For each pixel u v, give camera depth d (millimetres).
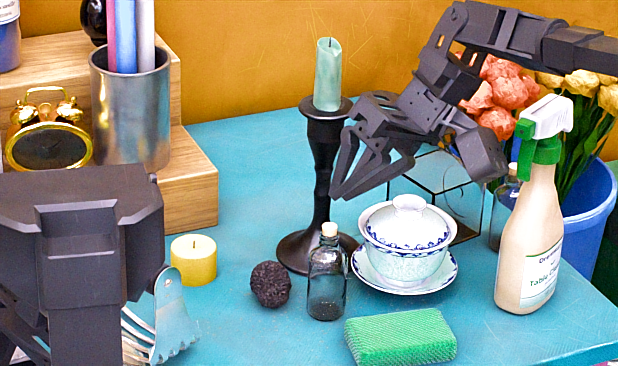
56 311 747
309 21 1752
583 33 1193
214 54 1714
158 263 772
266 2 1712
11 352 1194
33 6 1580
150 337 1338
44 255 732
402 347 1299
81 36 1593
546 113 1296
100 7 1496
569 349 1348
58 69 1512
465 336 1361
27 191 772
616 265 2004
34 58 1535
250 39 1727
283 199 1583
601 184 1844
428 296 1420
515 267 1369
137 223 759
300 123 1753
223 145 1693
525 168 1310
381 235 1383
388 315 1342
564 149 1791
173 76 1552
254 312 1383
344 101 1401
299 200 1582
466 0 1280
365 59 1817
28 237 747
